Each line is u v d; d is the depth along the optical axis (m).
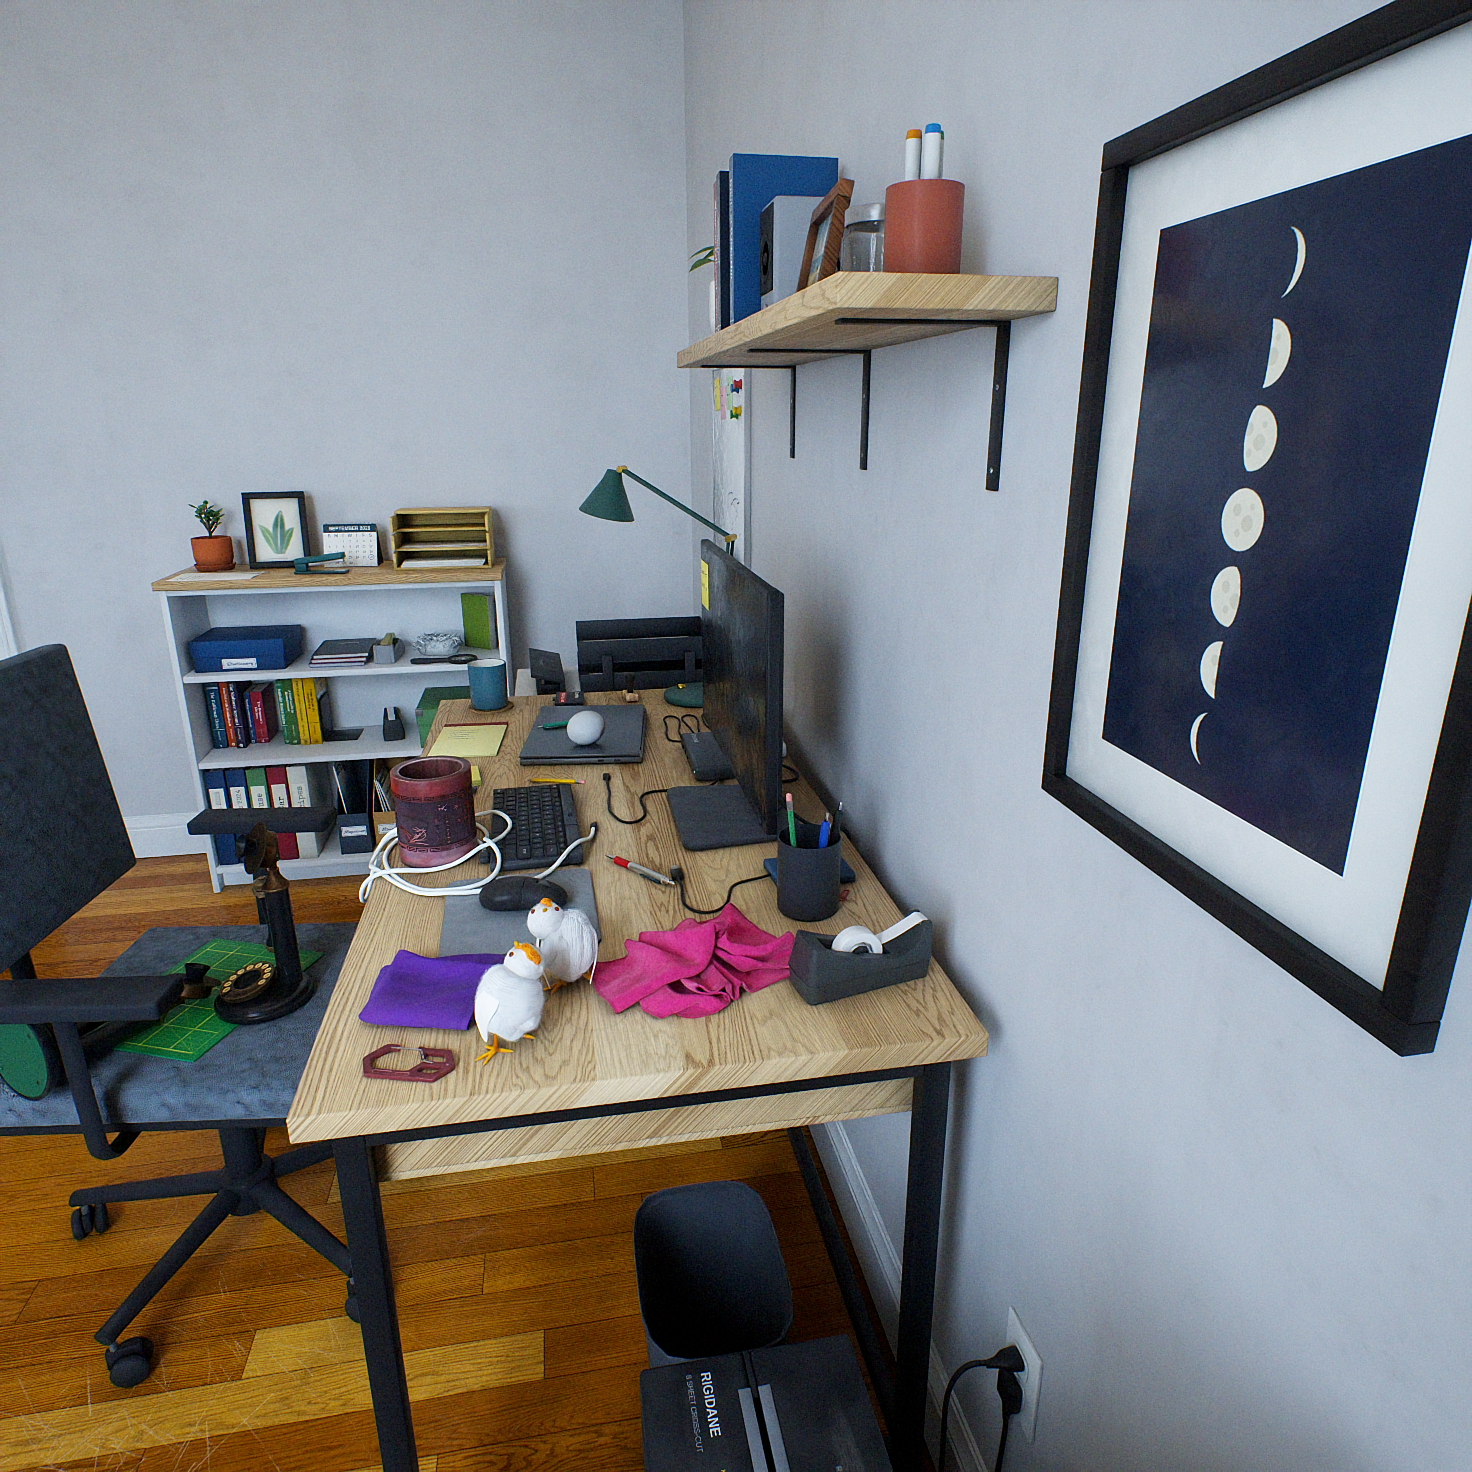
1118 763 0.783
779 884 1.235
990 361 0.986
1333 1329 0.603
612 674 2.345
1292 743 0.594
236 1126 1.357
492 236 2.805
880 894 1.293
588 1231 1.688
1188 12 0.663
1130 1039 0.807
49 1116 1.327
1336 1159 0.592
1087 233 0.800
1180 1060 0.741
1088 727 0.824
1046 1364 0.995
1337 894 0.566
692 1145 1.887
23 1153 1.873
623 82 2.752
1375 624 0.529
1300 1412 0.636
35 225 2.599
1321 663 0.568
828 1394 0.956
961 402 1.061
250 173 2.653
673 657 2.369
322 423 2.868
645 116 2.787
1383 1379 0.567
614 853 1.417
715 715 1.620
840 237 1.090
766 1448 0.931
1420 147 0.485
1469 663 0.462
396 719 2.967
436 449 2.946
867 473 1.388
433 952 1.156
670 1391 0.959
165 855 3.141
